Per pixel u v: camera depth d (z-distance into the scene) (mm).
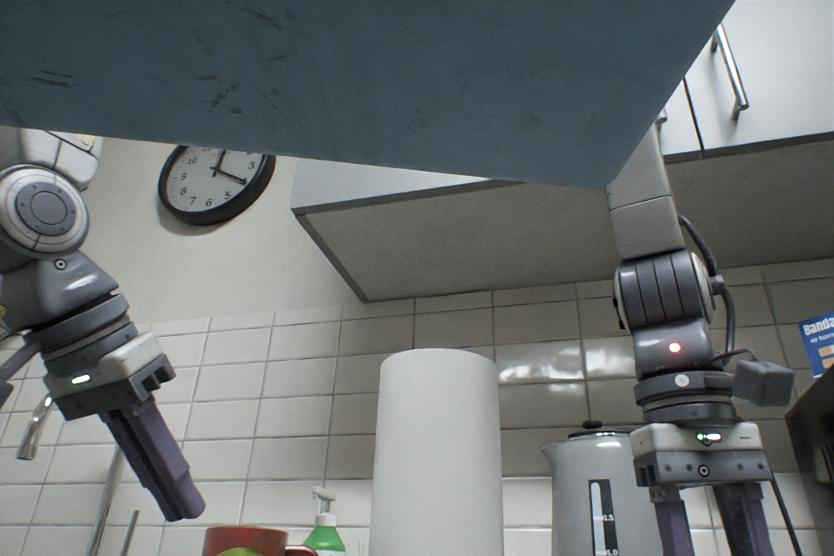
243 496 1025
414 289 1096
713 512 826
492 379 519
